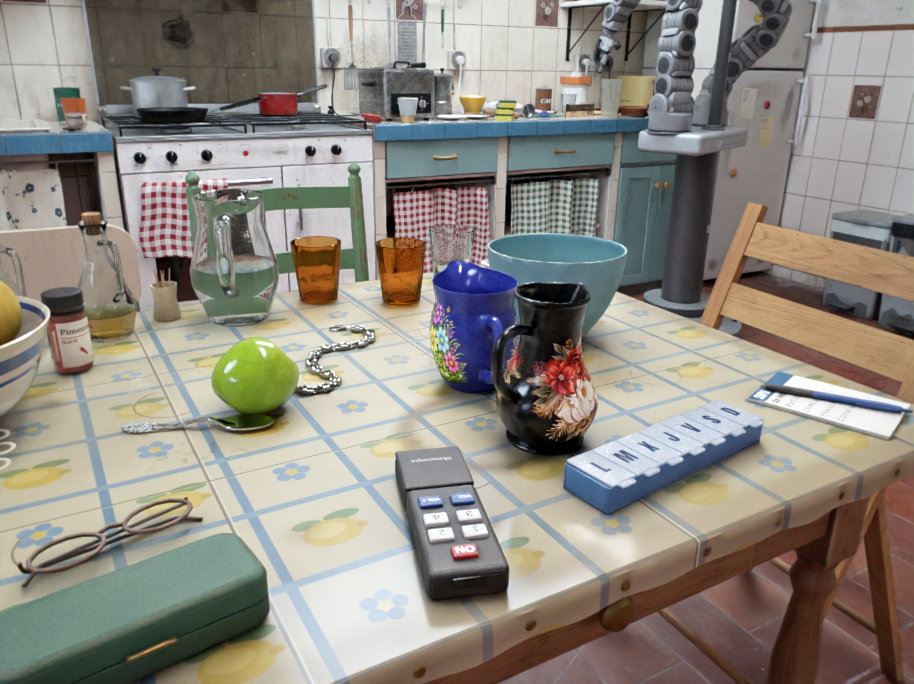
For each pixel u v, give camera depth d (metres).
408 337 0.997
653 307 1.137
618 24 3.130
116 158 2.456
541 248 1.064
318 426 0.748
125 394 0.814
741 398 0.826
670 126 2.826
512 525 0.591
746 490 0.645
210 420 0.736
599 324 1.058
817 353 3.066
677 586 0.684
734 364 0.922
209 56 2.997
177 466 0.670
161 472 0.660
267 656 0.457
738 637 1.523
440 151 2.991
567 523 0.595
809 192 3.948
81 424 0.745
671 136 2.840
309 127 2.964
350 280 2.960
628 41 3.991
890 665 1.406
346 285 1.227
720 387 0.854
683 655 1.475
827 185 3.853
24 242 1.273
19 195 2.348
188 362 0.903
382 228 2.979
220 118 2.796
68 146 2.325
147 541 0.565
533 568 0.541
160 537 0.570
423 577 0.518
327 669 0.448
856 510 0.800
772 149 3.895
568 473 0.635
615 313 1.107
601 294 0.927
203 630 0.452
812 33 3.706
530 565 0.544
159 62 2.914
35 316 0.762
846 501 0.673
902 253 3.244
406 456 0.645
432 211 3.091
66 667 0.404
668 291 3.231
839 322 1.220
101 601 0.442
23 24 2.662
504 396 0.667
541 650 0.613
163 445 0.707
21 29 2.663
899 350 1.132
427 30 3.420
